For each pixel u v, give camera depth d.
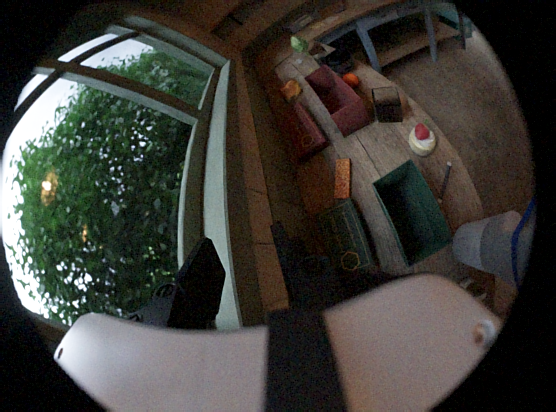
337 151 0.439
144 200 0.818
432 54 0.450
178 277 0.051
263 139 0.472
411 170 0.223
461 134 0.475
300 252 0.067
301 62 0.654
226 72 0.542
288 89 0.599
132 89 0.240
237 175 0.288
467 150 0.444
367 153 0.377
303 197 0.492
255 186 0.346
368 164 0.364
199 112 0.413
